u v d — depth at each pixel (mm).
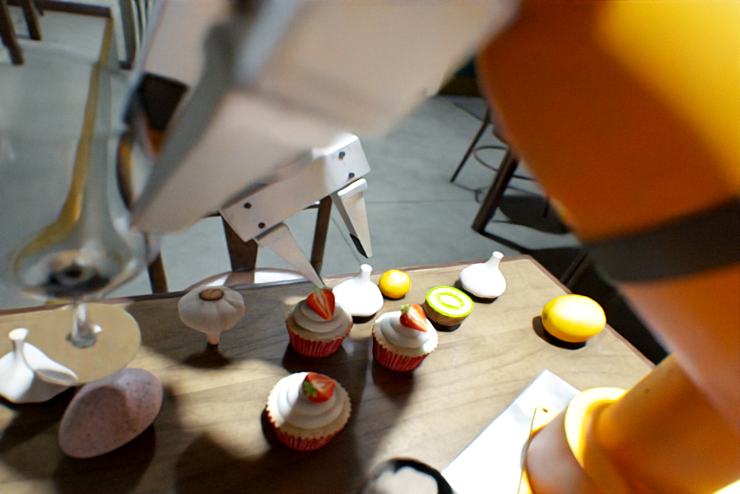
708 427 252
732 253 110
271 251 1762
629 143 110
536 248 2181
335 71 83
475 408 439
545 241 2259
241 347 448
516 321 563
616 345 561
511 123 132
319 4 70
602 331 579
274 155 124
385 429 401
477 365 488
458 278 618
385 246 1945
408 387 445
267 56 78
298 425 343
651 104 104
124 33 3112
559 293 634
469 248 2063
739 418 145
